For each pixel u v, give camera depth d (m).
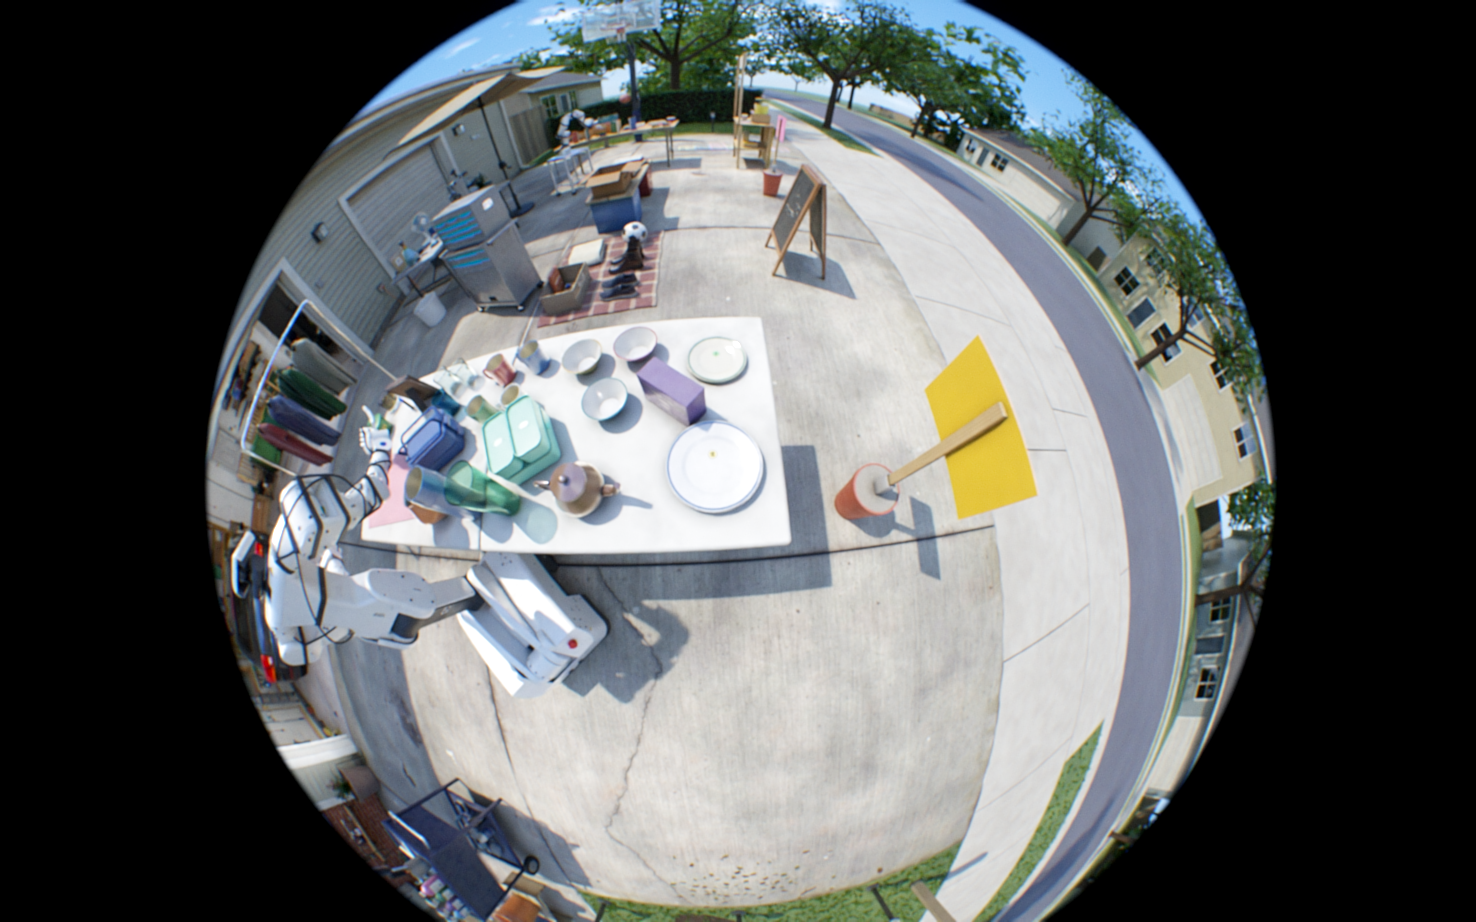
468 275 1.402
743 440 0.780
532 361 0.774
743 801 1.057
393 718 0.817
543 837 0.776
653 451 0.788
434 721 0.940
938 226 2.803
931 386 0.831
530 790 0.924
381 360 1.715
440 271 2.148
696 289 1.930
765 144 2.686
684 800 1.040
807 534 1.496
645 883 0.724
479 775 0.874
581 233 2.190
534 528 0.709
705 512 0.733
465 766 0.872
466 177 1.254
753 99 3.686
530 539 0.700
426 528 0.670
